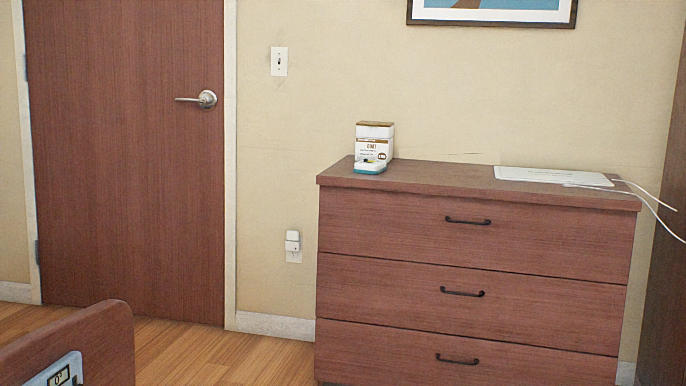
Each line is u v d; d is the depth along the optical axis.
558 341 2.199
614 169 2.490
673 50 2.367
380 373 2.368
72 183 3.022
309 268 2.851
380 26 2.581
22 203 3.116
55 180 3.039
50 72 2.936
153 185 2.932
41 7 2.883
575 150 2.508
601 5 2.391
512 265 2.183
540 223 2.136
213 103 2.779
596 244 2.109
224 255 2.927
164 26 2.773
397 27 2.567
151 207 2.956
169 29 2.770
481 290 2.222
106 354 1.235
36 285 3.175
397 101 2.623
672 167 2.316
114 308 1.248
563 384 2.224
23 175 3.084
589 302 2.151
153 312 3.061
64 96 2.944
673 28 2.354
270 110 2.751
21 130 3.025
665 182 2.393
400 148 2.658
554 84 2.479
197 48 2.759
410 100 2.611
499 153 2.574
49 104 2.968
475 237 2.193
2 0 2.930
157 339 2.876
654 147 2.444
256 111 2.765
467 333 2.265
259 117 2.768
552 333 2.198
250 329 2.962
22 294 3.203
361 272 2.309
